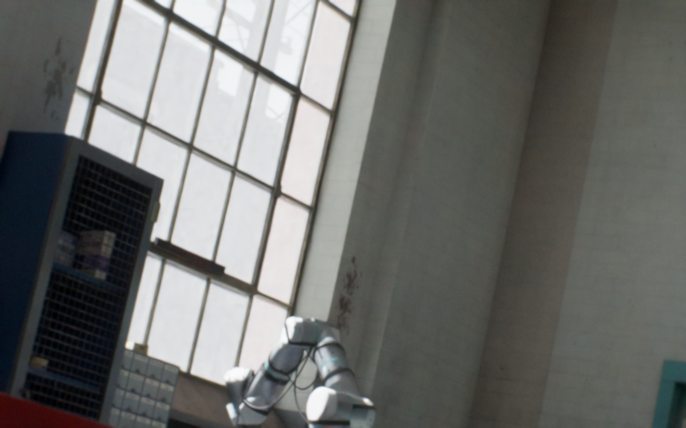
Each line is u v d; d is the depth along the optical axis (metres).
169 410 6.612
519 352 8.589
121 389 6.378
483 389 8.634
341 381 5.961
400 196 8.096
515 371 8.571
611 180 8.587
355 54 8.068
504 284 8.734
